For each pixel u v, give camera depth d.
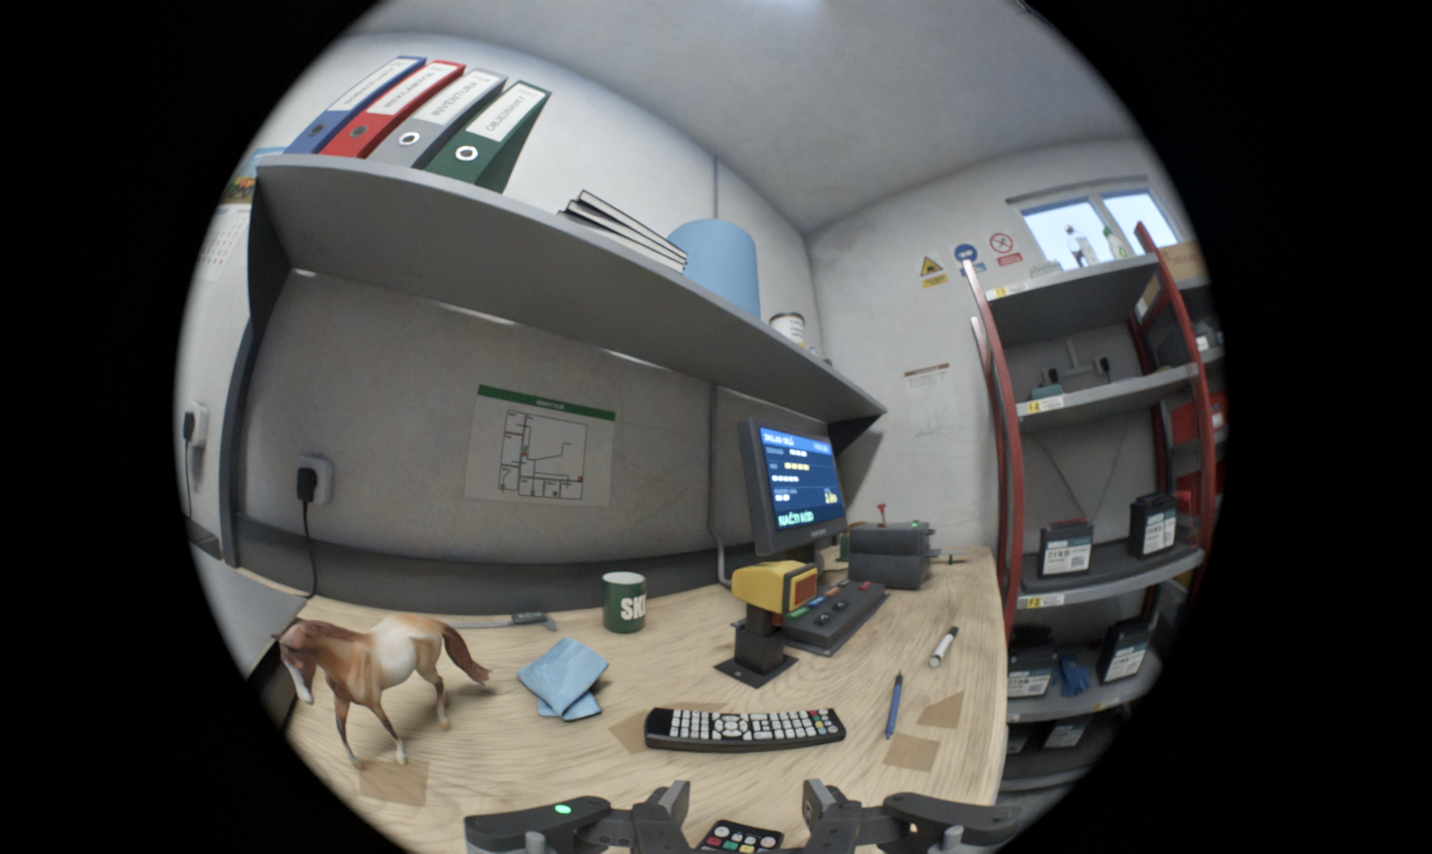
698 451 0.832
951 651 0.271
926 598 0.492
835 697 0.248
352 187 0.139
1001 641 0.236
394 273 0.319
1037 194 0.622
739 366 0.751
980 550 0.741
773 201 1.461
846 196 1.341
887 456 1.186
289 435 0.205
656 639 0.427
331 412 0.279
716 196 1.088
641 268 0.403
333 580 0.210
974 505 0.863
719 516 0.847
